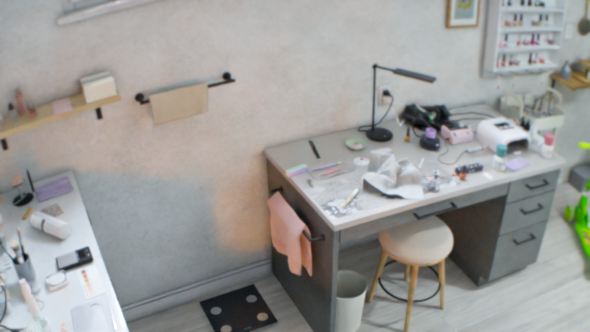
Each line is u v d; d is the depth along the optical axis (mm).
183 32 2130
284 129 2627
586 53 2947
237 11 2147
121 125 2309
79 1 1914
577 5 2663
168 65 2206
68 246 1985
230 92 2397
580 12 2706
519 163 2502
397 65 2596
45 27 1893
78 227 2057
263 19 2211
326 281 2517
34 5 1814
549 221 3403
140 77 2196
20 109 2076
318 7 2252
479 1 2447
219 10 2117
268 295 3082
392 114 2789
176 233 2790
